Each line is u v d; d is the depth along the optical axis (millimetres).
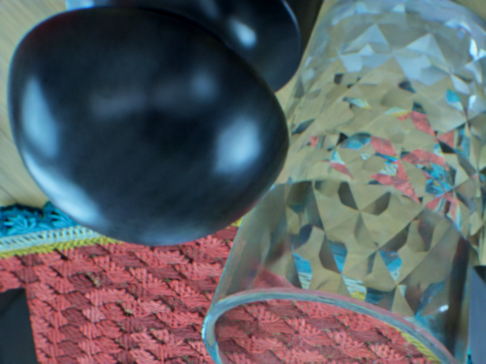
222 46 257
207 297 605
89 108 254
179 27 254
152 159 256
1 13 465
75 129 256
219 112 256
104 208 265
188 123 254
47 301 643
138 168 257
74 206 269
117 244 582
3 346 133
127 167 257
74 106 255
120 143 255
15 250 603
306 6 284
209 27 274
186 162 258
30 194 566
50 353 692
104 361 685
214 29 275
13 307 139
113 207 264
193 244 561
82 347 675
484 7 406
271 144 268
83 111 254
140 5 274
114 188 260
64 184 265
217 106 256
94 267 600
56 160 262
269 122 265
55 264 605
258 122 263
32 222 576
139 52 252
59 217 568
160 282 597
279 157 274
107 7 256
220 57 256
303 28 284
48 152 262
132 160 256
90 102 253
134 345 669
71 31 256
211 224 274
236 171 264
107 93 252
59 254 603
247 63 261
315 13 291
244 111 260
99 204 265
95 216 269
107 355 680
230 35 278
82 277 613
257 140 264
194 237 278
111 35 253
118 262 591
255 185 271
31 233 586
